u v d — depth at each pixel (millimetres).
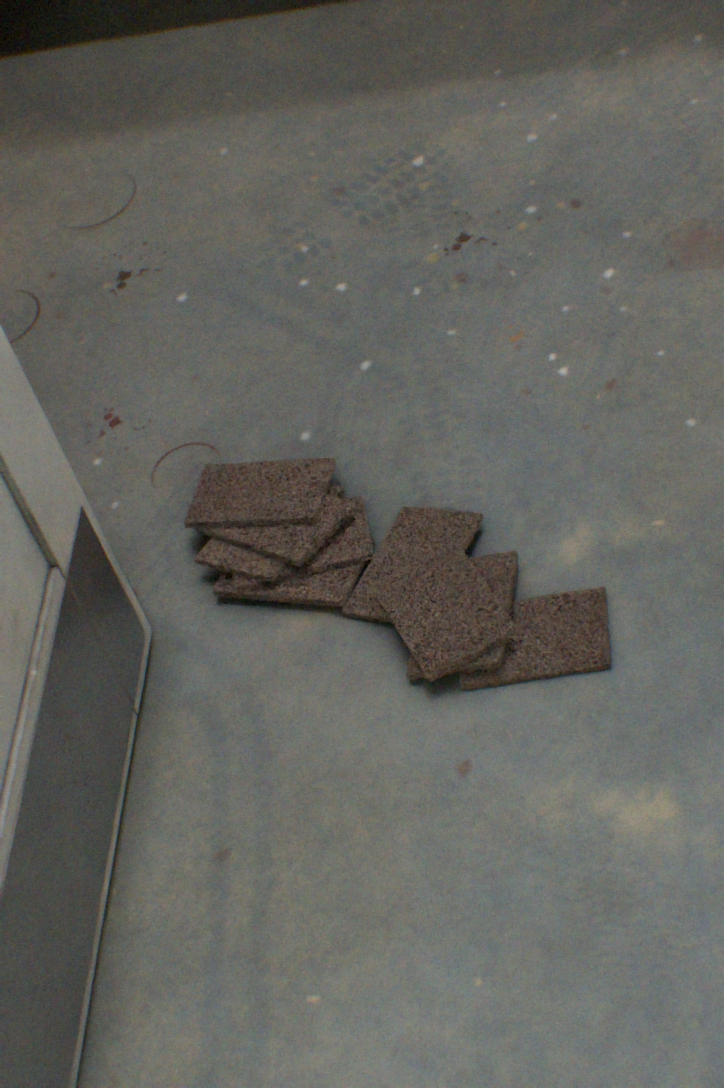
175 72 3068
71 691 2093
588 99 2793
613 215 2629
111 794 2164
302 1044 1976
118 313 2739
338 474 2451
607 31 2881
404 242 2692
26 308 2793
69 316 2760
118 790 2184
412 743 2174
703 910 1965
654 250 2569
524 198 2692
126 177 2929
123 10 3213
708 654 2155
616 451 2369
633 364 2451
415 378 2524
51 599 2075
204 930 2086
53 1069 1940
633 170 2676
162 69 3082
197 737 2248
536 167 2726
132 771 2239
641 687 2149
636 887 1998
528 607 2242
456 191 2734
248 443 2522
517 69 2873
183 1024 2021
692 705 2119
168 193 2881
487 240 2656
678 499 2300
